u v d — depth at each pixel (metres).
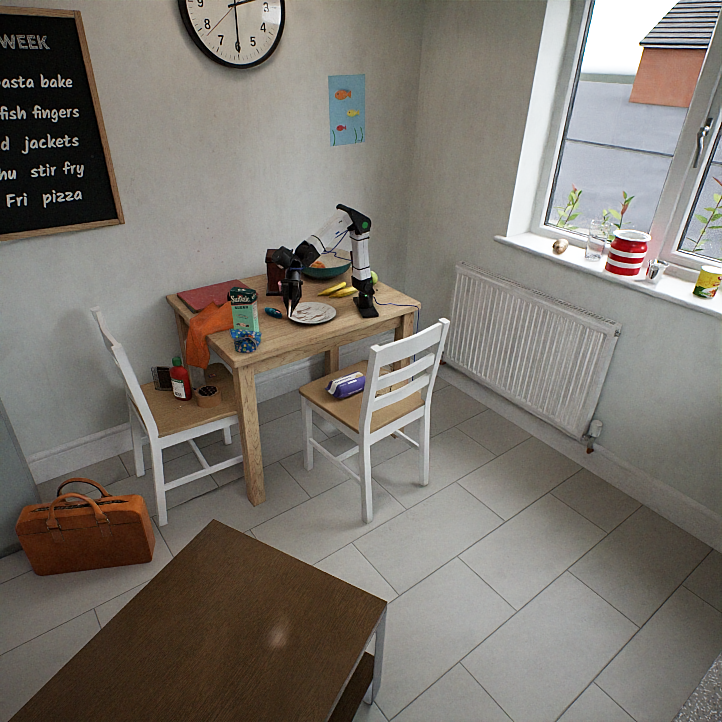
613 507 2.319
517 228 2.539
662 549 2.128
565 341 2.338
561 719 1.570
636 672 1.697
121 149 1.973
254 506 2.252
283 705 1.167
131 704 1.159
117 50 1.833
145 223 2.142
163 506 2.104
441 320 1.962
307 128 2.396
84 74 1.792
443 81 2.538
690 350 1.994
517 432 2.759
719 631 1.829
